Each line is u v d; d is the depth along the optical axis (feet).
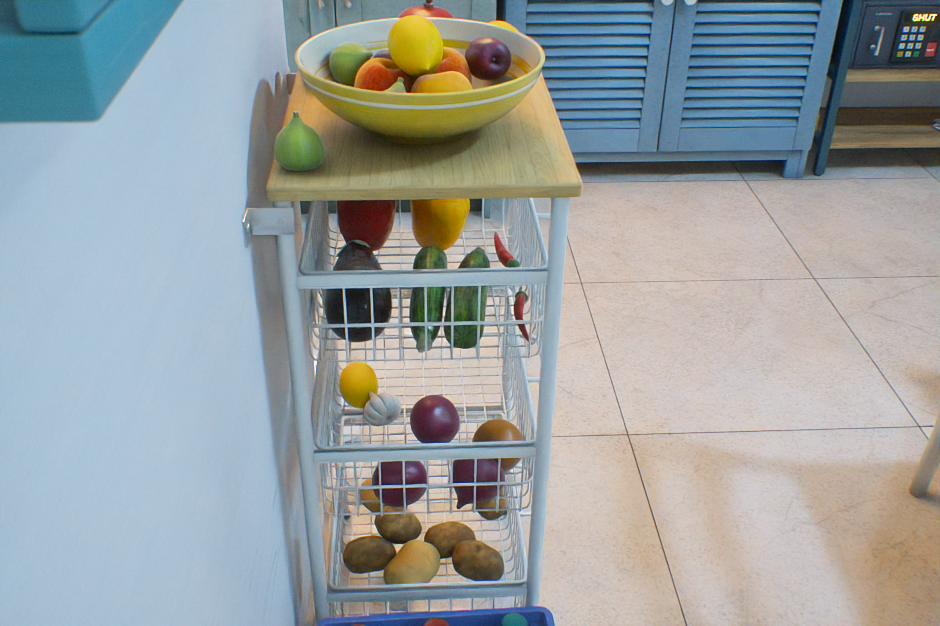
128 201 1.889
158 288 2.099
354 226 4.350
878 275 8.278
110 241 1.770
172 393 2.201
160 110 2.146
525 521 5.766
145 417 1.977
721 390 6.879
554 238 3.364
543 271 3.452
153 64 2.095
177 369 2.252
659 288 8.054
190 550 2.345
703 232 8.906
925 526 5.769
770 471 6.164
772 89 9.359
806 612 5.216
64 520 1.510
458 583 4.343
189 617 2.320
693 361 7.175
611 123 9.442
